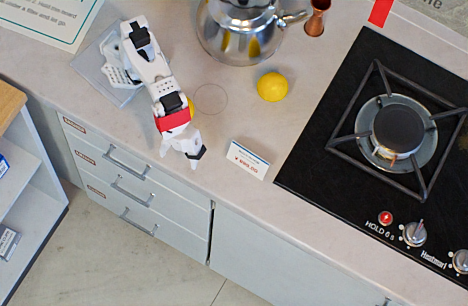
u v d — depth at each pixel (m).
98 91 1.722
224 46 1.700
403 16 1.828
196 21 1.742
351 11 1.832
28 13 1.781
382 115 1.698
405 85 1.761
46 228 2.355
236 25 1.661
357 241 1.633
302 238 1.629
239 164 1.675
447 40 1.814
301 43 1.794
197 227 2.010
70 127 1.858
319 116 1.722
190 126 1.520
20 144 2.024
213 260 2.220
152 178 1.853
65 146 2.103
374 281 1.604
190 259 2.466
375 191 1.666
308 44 1.794
